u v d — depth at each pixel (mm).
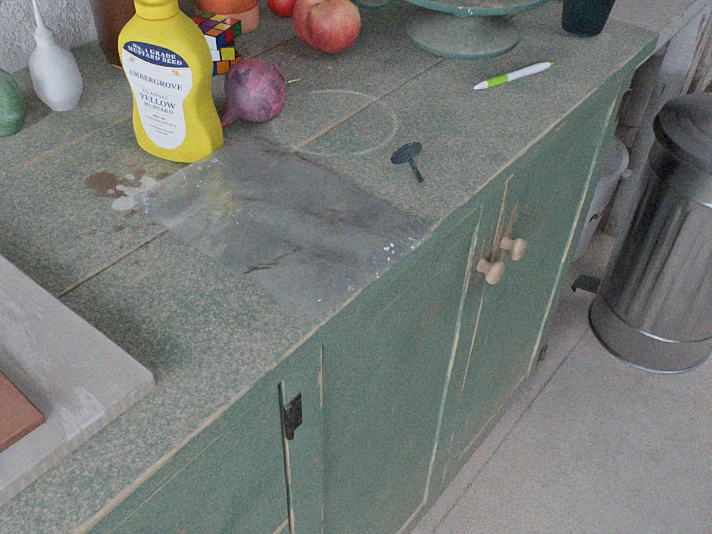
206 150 749
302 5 920
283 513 759
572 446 1556
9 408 492
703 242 1443
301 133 815
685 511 1450
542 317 1403
